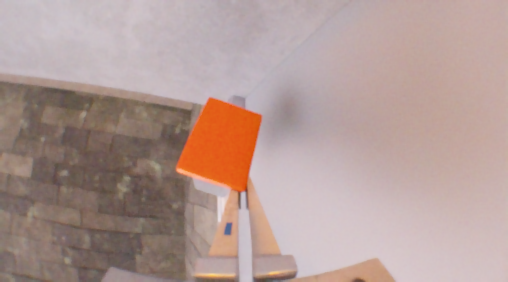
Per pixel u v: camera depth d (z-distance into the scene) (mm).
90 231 1146
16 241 595
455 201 71
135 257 1326
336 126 188
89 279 960
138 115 1738
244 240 339
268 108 327
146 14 182
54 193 1017
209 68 317
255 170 339
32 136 962
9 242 537
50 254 801
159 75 320
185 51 267
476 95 61
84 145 1328
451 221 70
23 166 842
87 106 1418
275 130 298
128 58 257
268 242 85
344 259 146
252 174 348
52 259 796
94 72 268
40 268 675
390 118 131
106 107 1548
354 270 54
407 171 112
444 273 61
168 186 1732
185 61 291
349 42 175
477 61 56
